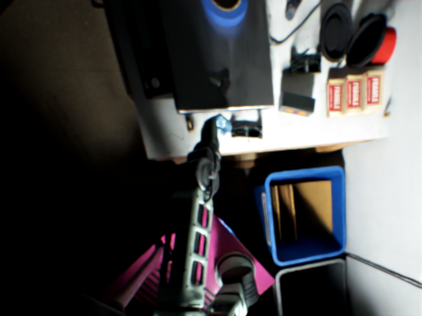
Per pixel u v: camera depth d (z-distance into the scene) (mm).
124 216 1478
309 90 708
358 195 1033
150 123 634
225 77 598
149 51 566
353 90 695
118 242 1510
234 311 678
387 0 694
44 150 1297
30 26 1156
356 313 1224
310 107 680
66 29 1192
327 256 1155
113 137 1354
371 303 1080
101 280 1547
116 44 584
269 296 1488
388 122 795
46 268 1453
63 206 1387
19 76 1196
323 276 1436
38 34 1172
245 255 1051
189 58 570
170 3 535
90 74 1258
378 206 921
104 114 1317
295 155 1314
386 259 930
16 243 1382
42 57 1198
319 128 745
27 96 1224
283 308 1536
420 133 694
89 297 325
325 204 1230
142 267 702
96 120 1315
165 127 644
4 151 1260
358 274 1143
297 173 1008
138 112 621
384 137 807
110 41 1243
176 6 539
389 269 923
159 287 439
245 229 1689
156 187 1477
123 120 1344
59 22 1179
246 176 1591
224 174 1554
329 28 641
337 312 1346
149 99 609
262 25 587
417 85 679
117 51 588
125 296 522
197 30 559
